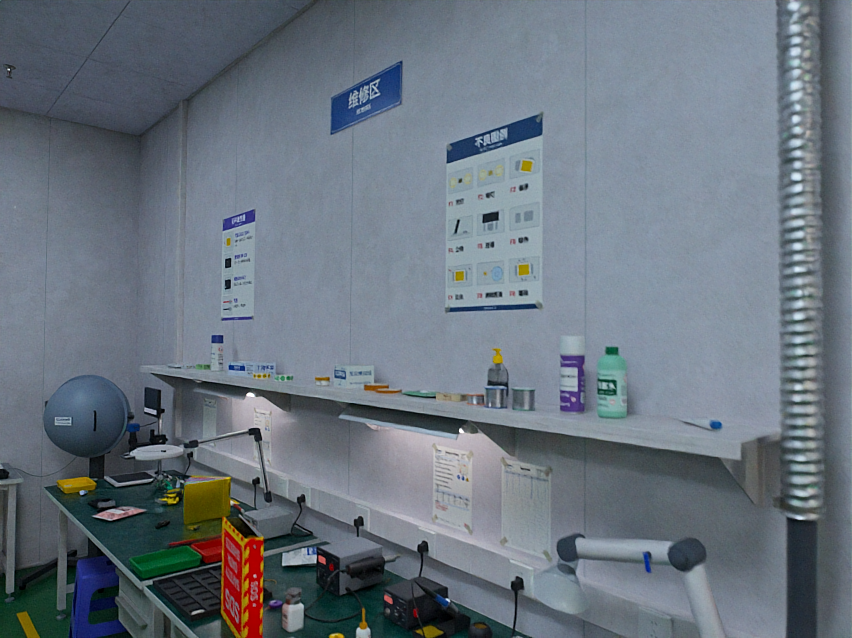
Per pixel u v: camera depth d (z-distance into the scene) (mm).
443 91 2166
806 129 1142
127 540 2600
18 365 4213
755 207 1377
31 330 4267
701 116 1474
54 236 4369
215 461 3462
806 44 1147
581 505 1700
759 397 1361
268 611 1942
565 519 1738
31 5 2872
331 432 2650
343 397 2148
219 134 3629
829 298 1264
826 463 1261
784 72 1168
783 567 1316
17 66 3529
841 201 1252
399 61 2358
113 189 4637
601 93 1683
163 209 4335
